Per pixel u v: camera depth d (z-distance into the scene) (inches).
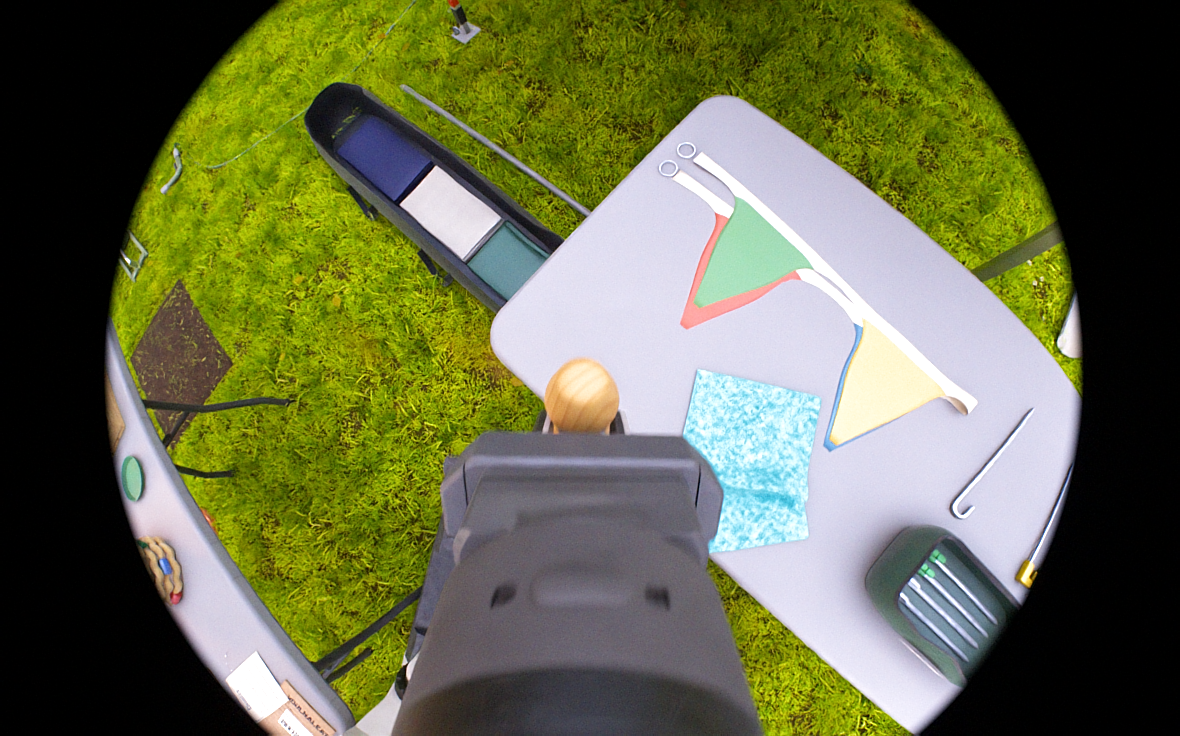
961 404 22.30
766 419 23.51
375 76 65.11
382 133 61.64
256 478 58.09
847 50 56.64
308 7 71.48
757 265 24.90
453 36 65.33
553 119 59.80
